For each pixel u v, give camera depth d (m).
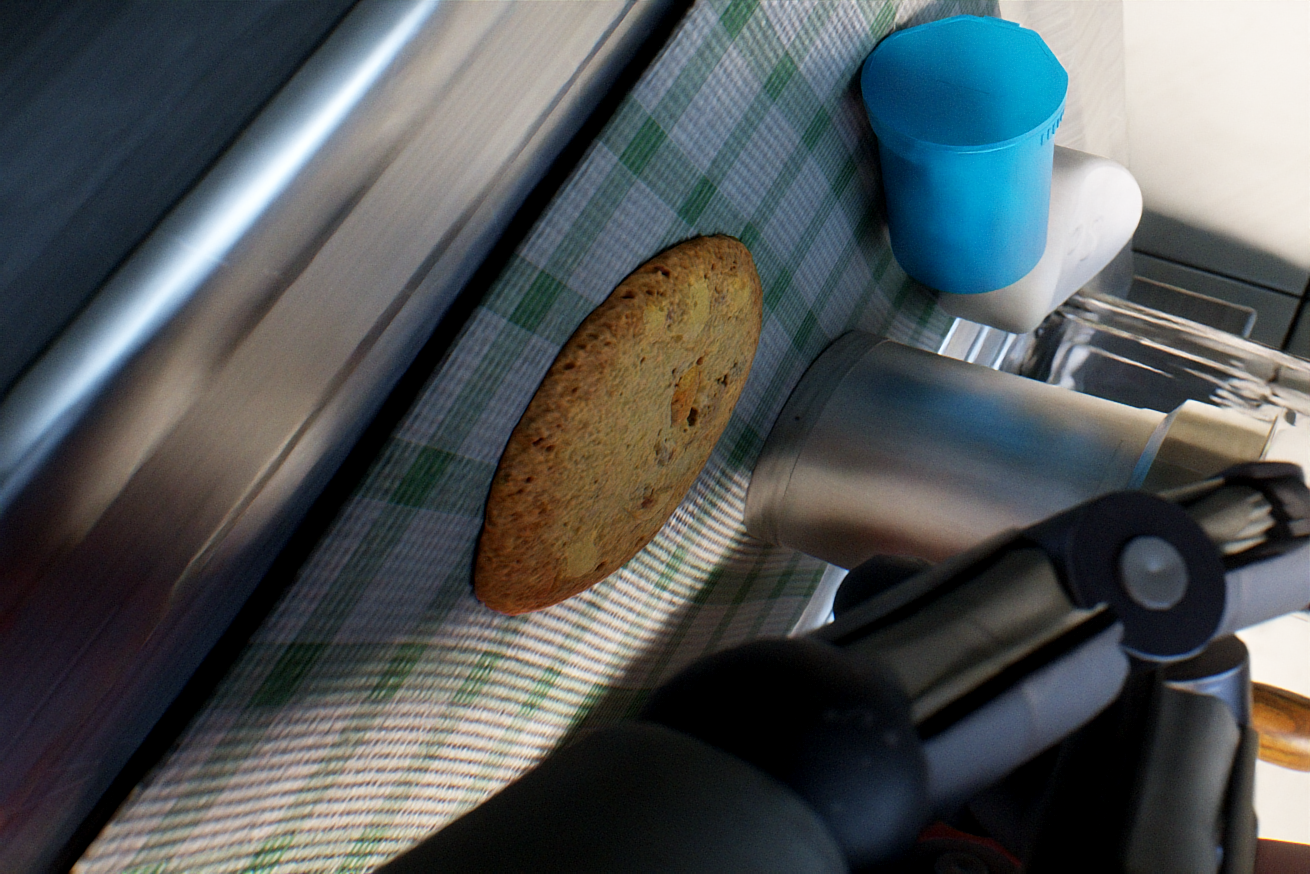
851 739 0.088
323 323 0.150
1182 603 0.109
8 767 0.132
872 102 0.271
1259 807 0.604
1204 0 0.840
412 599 0.194
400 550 0.186
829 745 0.087
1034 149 0.275
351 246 0.150
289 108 0.136
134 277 0.126
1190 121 0.794
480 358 0.187
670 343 0.223
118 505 0.132
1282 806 0.604
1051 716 0.099
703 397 0.242
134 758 0.158
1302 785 0.608
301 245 0.140
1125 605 0.106
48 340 0.123
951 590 0.106
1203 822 0.103
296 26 0.140
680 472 0.243
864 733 0.089
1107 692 0.103
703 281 0.230
